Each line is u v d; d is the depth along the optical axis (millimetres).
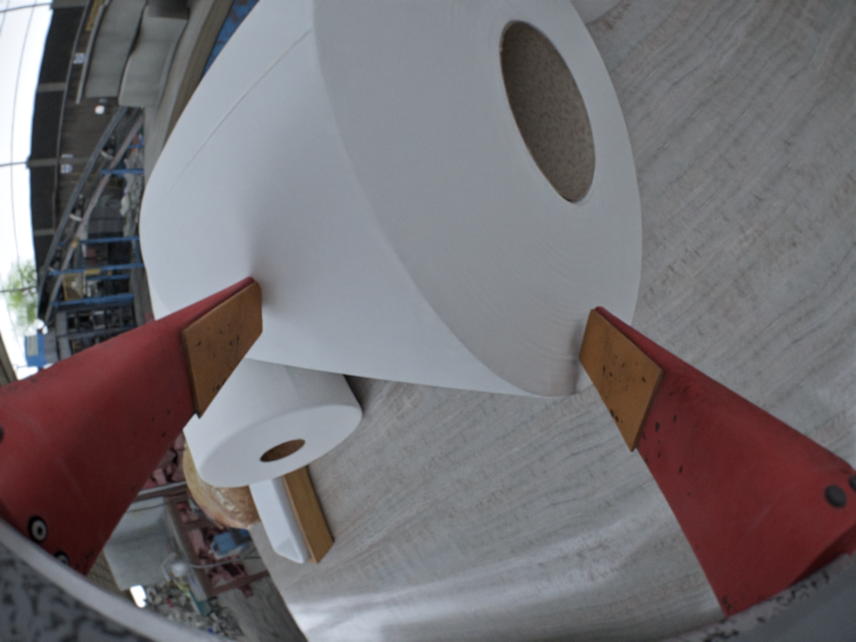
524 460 236
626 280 151
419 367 99
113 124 4358
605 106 151
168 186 125
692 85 145
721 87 135
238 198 86
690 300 165
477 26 85
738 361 150
